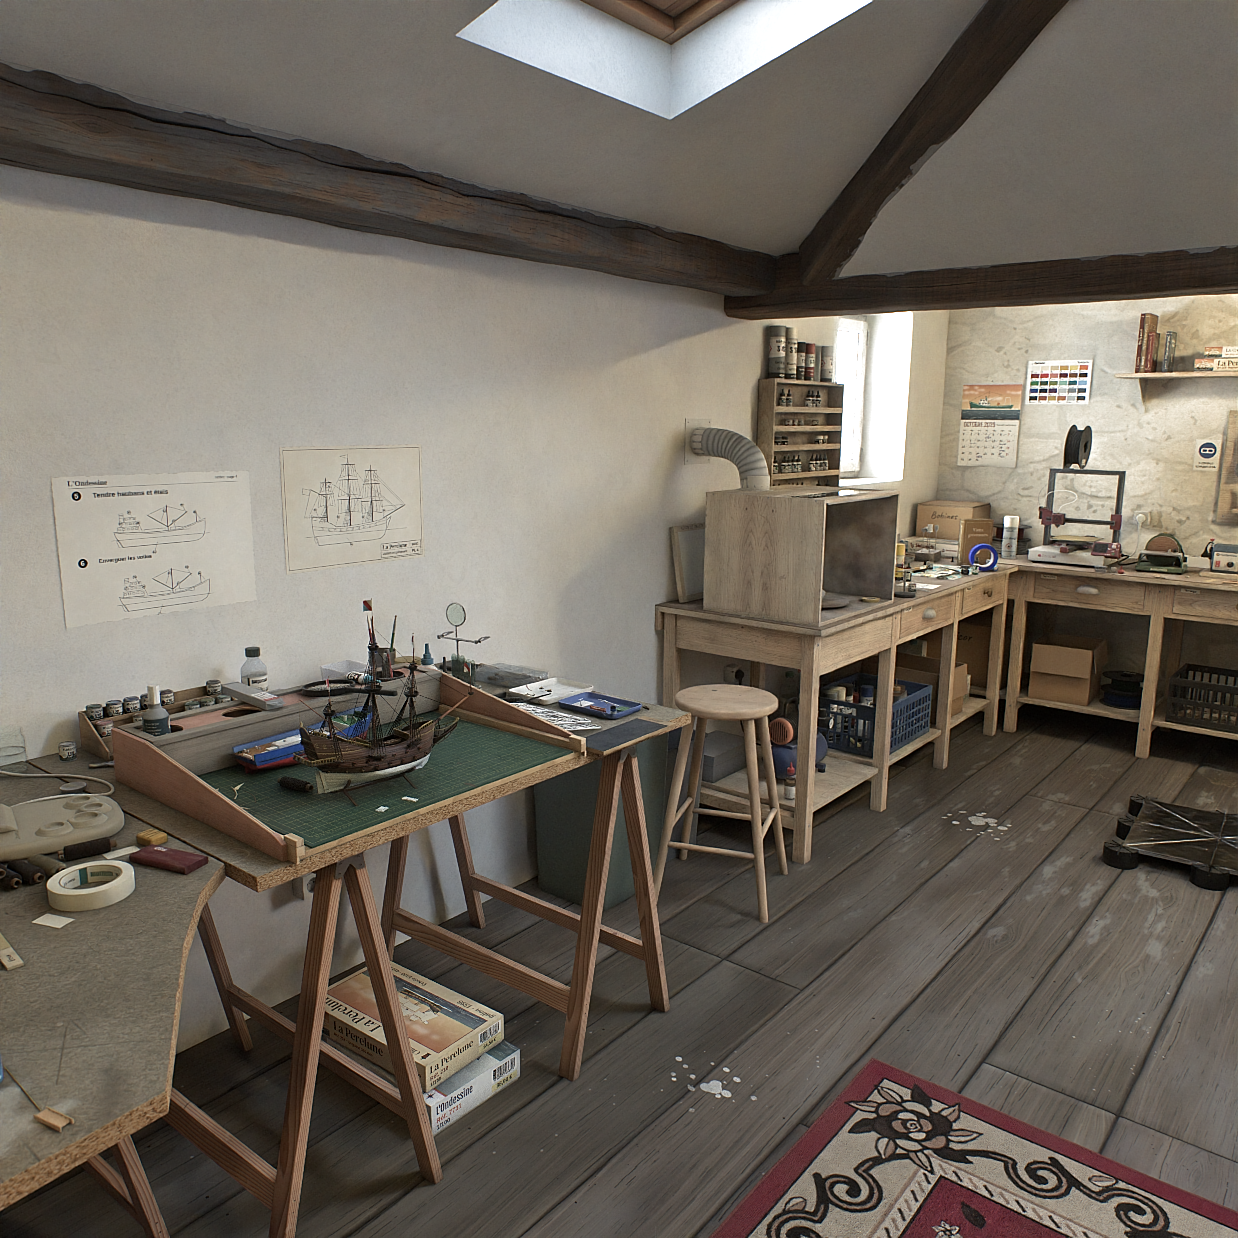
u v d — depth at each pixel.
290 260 2.295
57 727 2.029
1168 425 4.703
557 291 2.979
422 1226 1.844
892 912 3.036
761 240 3.296
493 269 2.773
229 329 2.203
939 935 2.903
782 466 4.050
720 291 3.490
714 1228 1.846
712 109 2.304
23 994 1.181
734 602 3.387
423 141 2.173
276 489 2.342
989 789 4.056
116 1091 1.015
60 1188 1.924
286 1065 2.293
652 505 3.476
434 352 2.651
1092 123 2.349
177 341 2.117
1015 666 4.736
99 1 1.533
